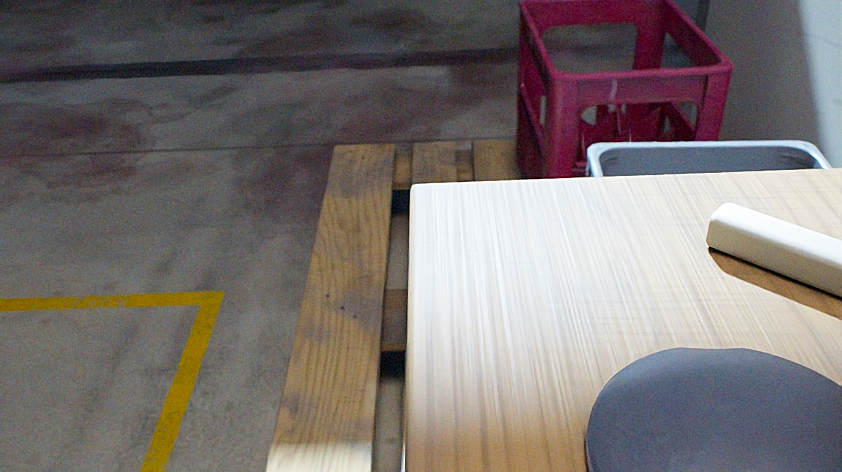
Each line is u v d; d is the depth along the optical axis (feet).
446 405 0.911
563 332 1.008
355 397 3.832
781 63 4.273
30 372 4.747
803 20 4.003
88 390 4.600
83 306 5.255
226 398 4.502
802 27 4.016
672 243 1.162
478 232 1.206
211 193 6.439
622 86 4.180
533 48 4.819
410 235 1.216
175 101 8.008
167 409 4.443
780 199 1.251
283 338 4.914
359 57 8.820
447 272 1.124
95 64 8.957
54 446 4.254
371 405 3.784
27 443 4.279
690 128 4.754
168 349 4.871
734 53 4.934
